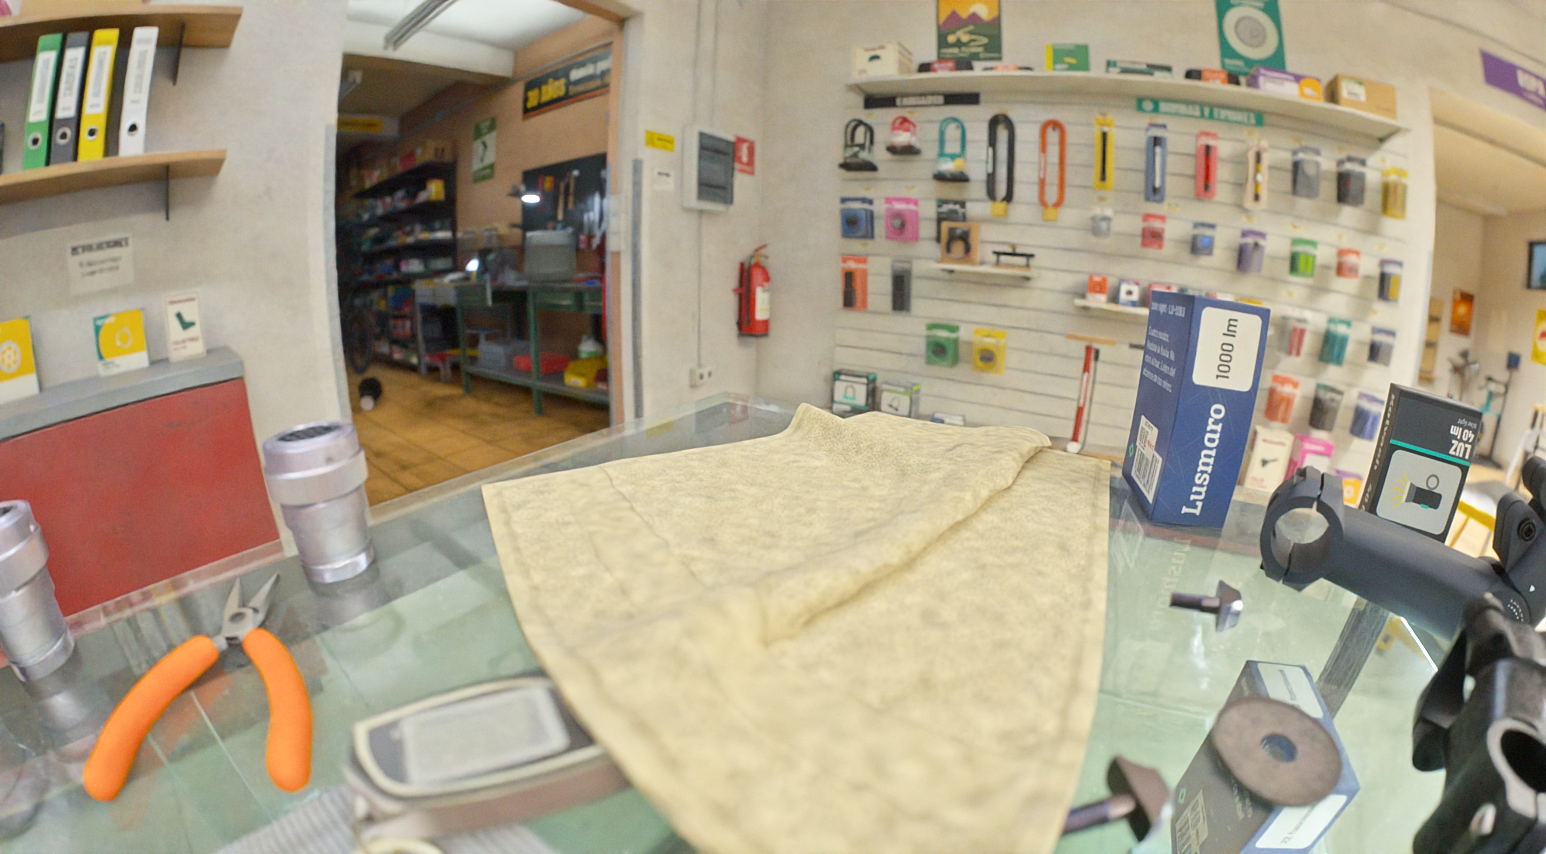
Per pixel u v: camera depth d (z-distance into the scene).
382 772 0.091
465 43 3.552
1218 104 1.726
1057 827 0.096
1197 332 0.241
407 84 4.287
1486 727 0.050
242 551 0.853
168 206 0.779
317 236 1.208
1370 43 1.197
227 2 0.749
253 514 0.876
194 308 0.860
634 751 0.109
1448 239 3.398
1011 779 0.117
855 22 2.529
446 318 5.300
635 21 2.082
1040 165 2.199
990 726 0.138
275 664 0.122
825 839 0.103
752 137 2.911
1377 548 0.151
